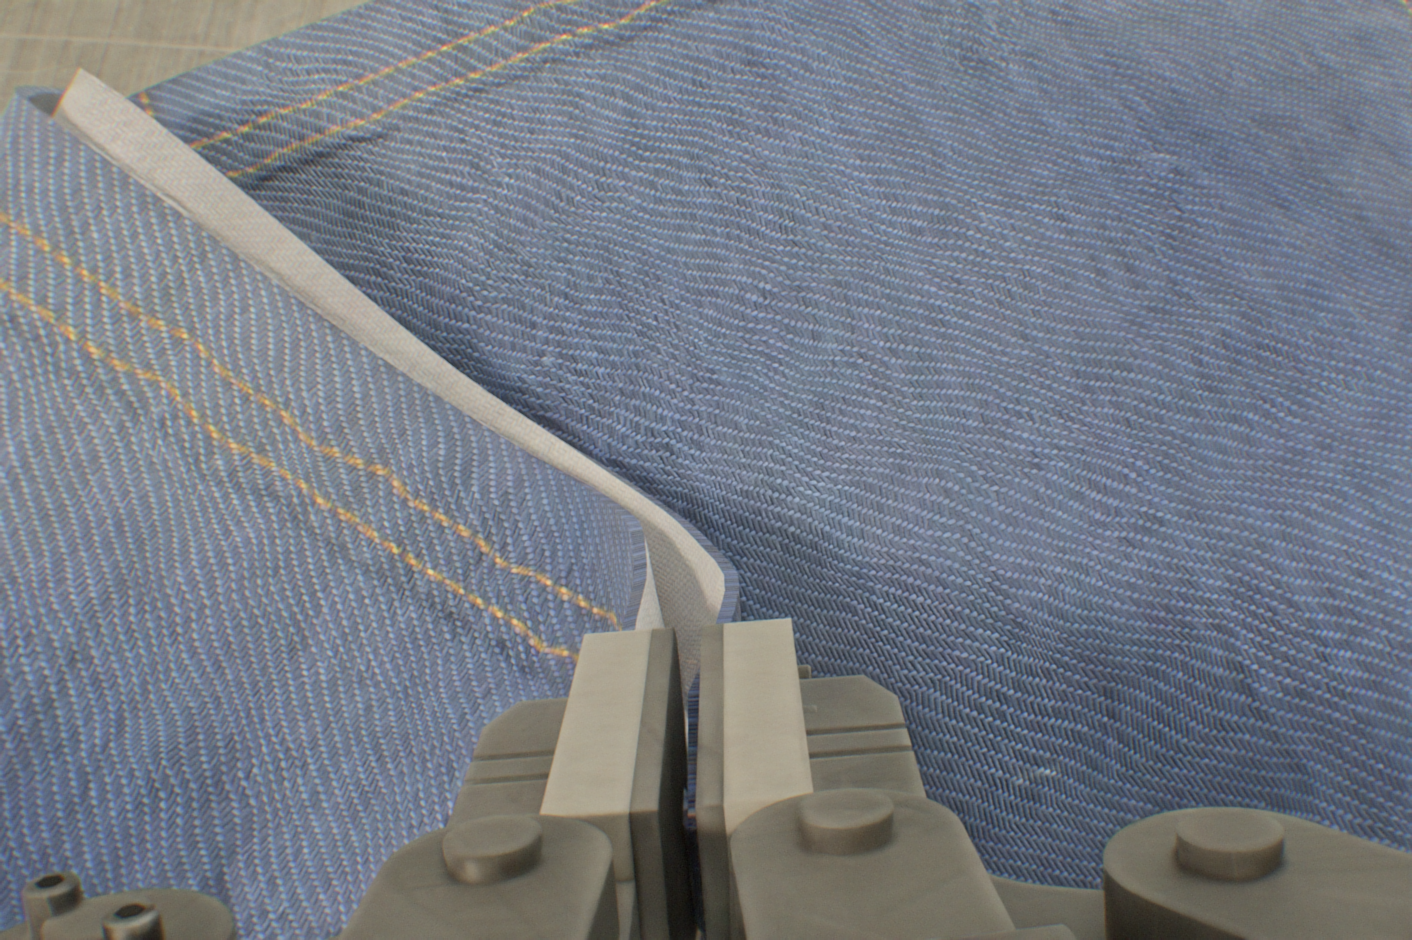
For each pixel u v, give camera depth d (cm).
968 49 21.9
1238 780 16.8
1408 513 17.7
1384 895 7.9
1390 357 18.8
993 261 20.1
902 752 11.3
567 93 21.8
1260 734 16.9
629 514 18.0
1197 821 8.4
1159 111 21.4
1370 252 19.8
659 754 10.4
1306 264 19.7
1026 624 17.9
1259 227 20.1
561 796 9.9
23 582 17.2
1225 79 21.9
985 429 19.0
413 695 18.2
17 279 18.0
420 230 21.3
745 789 9.8
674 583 17.4
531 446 19.4
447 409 19.2
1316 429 18.3
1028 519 18.4
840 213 20.6
